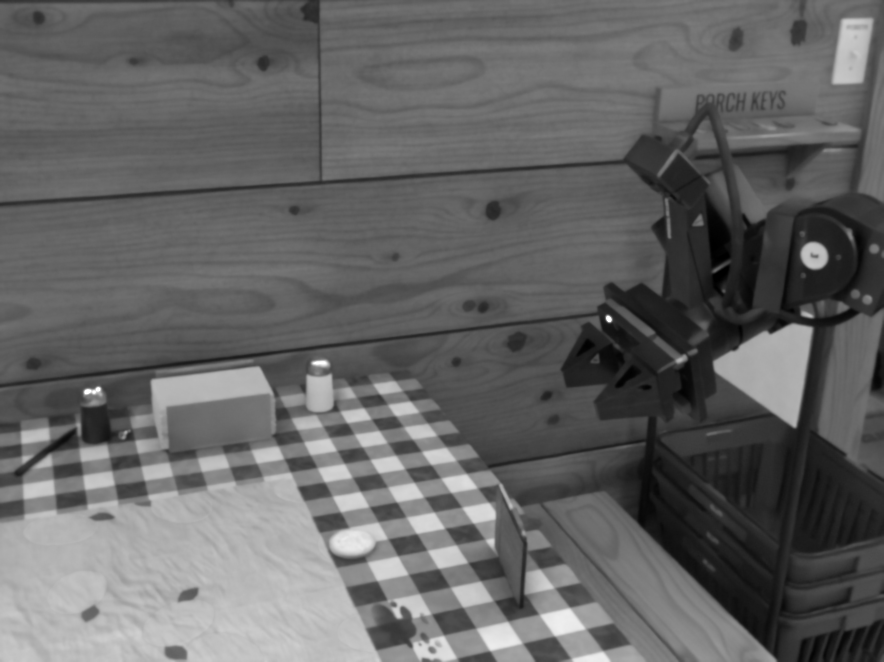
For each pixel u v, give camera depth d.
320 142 1.692
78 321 1.658
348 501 1.474
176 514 1.431
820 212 0.734
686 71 1.876
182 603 1.258
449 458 1.590
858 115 2.039
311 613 1.247
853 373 2.237
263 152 1.666
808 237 0.732
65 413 1.702
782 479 2.172
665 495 2.069
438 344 1.894
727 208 0.786
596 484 2.131
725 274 0.808
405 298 1.840
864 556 1.754
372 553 1.362
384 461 1.577
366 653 1.185
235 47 1.597
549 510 2.013
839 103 2.014
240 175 1.666
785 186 2.037
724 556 1.896
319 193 1.721
